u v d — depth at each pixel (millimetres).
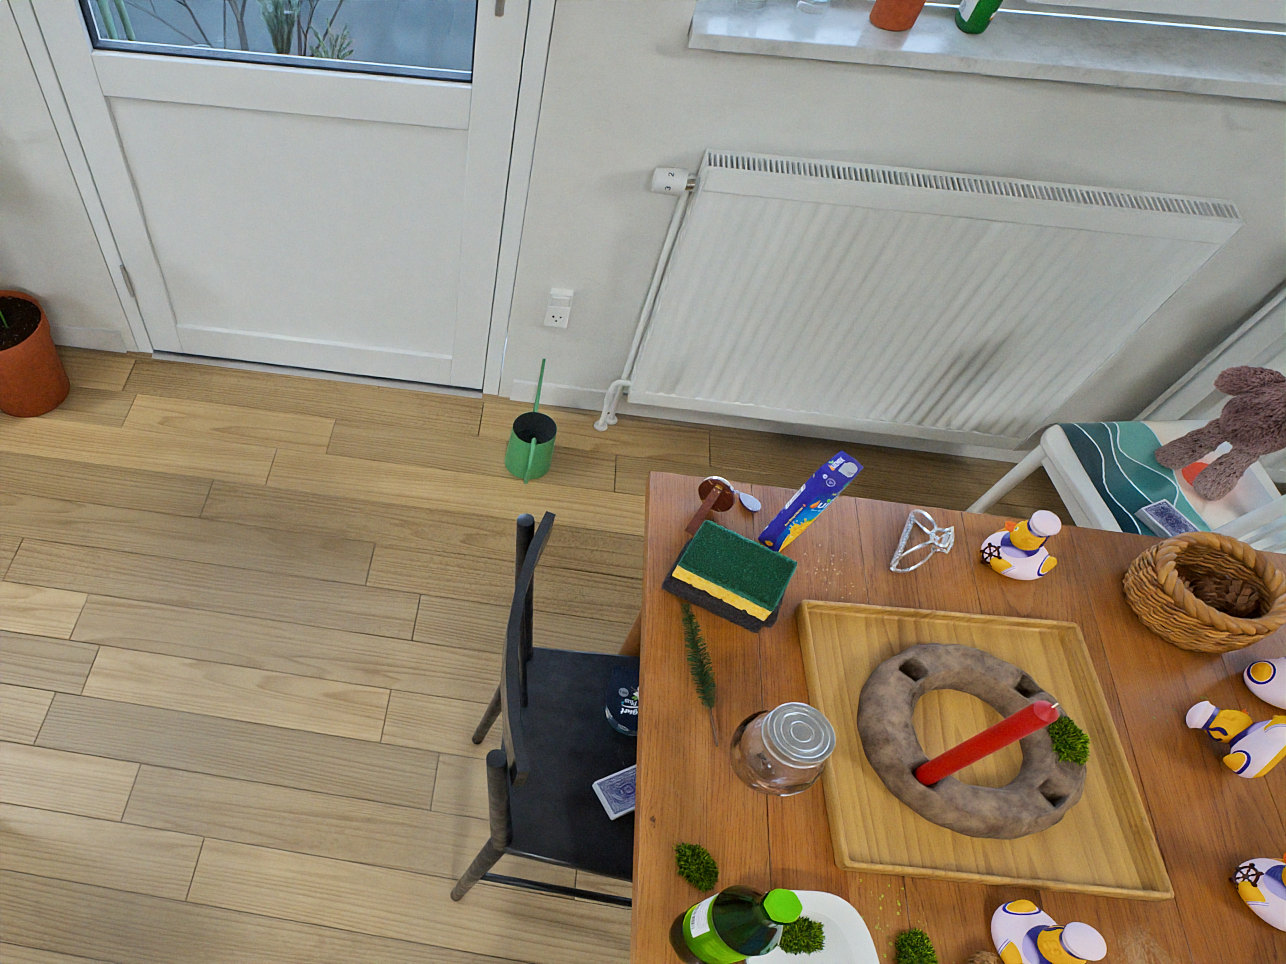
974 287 1613
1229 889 858
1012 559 1026
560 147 1603
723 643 999
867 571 1052
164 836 1630
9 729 1742
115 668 1814
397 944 1532
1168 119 1391
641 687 981
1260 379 1355
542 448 1982
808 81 1431
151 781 1686
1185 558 1045
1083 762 883
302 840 1627
